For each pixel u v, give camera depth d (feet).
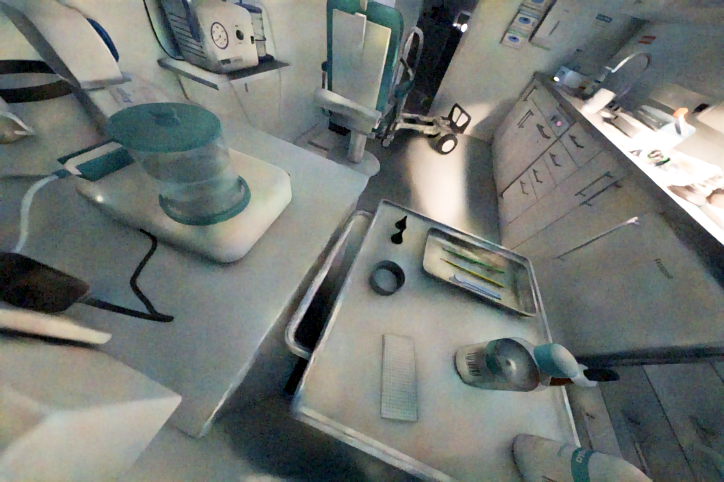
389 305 1.137
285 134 5.622
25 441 0.230
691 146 3.999
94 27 1.077
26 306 0.417
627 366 2.261
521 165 6.099
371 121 4.266
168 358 0.780
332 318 1.019
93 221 1.036
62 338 0.423
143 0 2.215
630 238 2.638
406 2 10.543
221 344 0.840
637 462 1.930
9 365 0.288
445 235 1.492
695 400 1.783
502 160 7.589
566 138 4.792
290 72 4.808
